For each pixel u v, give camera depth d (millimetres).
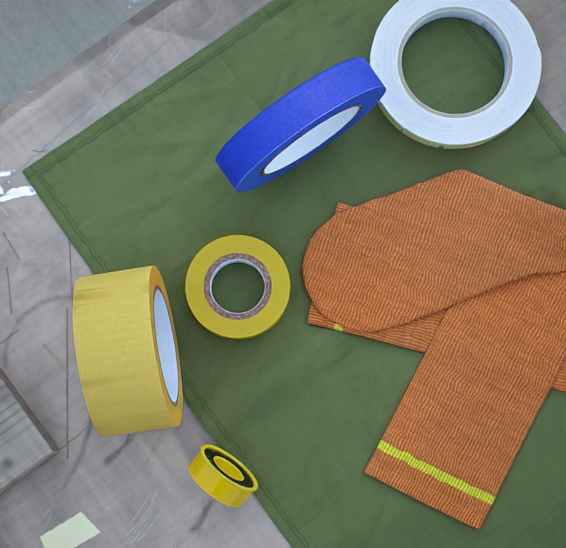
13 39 1920
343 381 973
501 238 969
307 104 866
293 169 987
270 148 873
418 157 987
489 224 971
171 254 982
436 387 968
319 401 971
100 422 887
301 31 997
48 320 980
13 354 978
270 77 994
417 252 974
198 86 993
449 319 969
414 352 974
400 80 974
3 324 980
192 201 986
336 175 986
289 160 960
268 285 960
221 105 992
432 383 968
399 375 973
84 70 997
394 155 988
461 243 972
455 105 990
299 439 969
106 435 908
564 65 994
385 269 973
